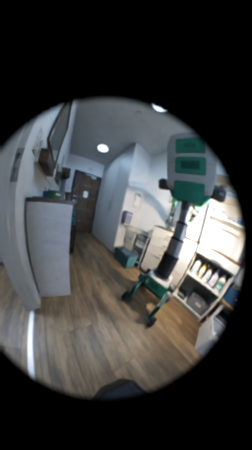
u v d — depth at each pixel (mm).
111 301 799
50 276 575
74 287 852
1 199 164
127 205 1628
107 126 750
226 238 396
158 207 1442
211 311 411
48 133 226
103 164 2299
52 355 243
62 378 139
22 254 341
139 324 583
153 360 276
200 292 701
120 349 381
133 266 1605
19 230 298
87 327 507
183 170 334
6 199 181
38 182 434
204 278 577
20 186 222
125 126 687
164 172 1149
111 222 1999
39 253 471
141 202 1766
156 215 1506
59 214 449
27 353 172
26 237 405
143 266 1455
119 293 922
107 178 2173
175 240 545
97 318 599
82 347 359
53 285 618
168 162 405
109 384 148
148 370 215
